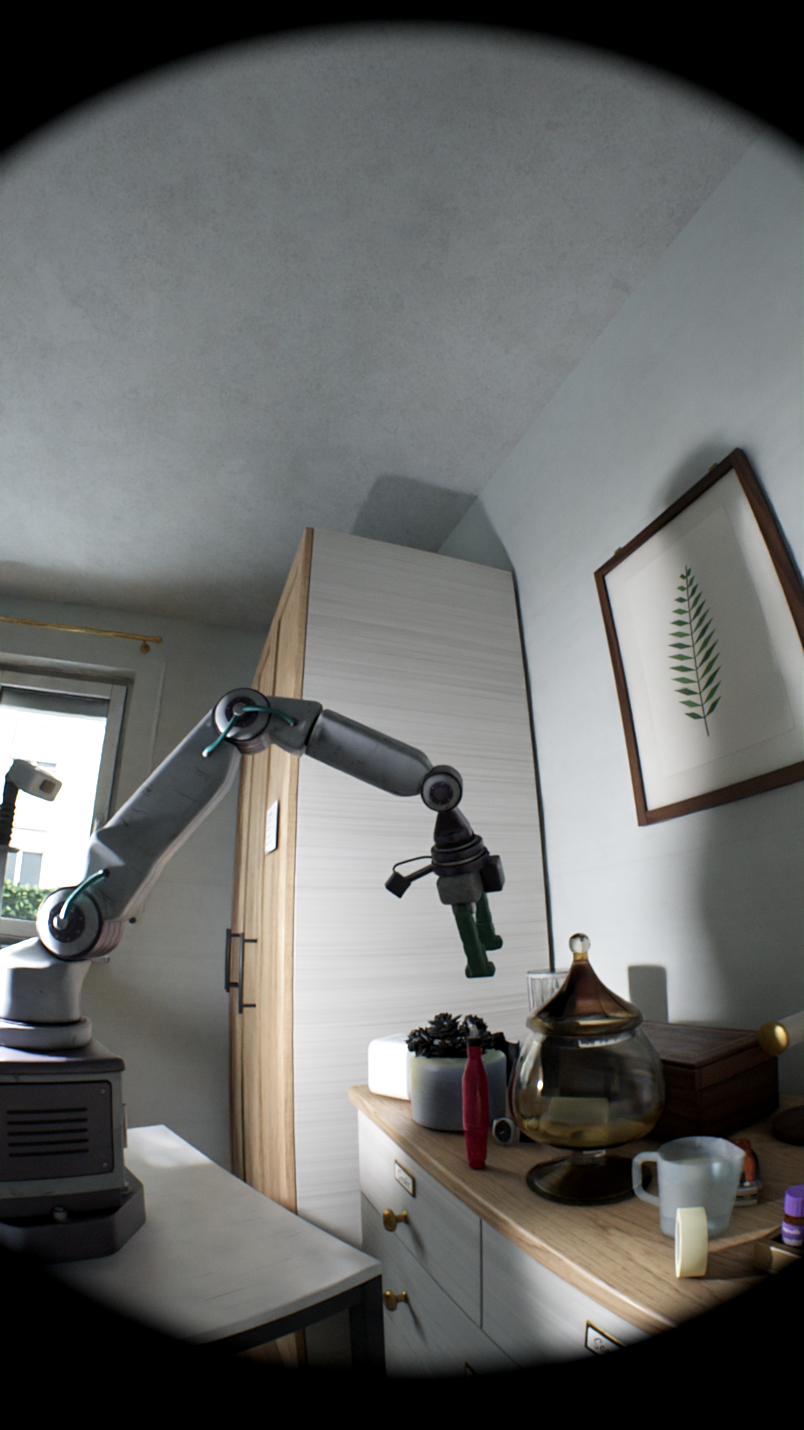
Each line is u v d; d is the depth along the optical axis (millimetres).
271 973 1112
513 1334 350
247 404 1444
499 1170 504
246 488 1763
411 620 1336
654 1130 532
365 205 948
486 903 681
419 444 1616
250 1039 1357
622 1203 396
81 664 2290
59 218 868
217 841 2237
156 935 2009
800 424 724
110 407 1397
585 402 1291
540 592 1414
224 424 1505
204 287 1100
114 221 907
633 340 1121
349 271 1095
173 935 2034
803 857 673
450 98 732
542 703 1350
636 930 952
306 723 633
